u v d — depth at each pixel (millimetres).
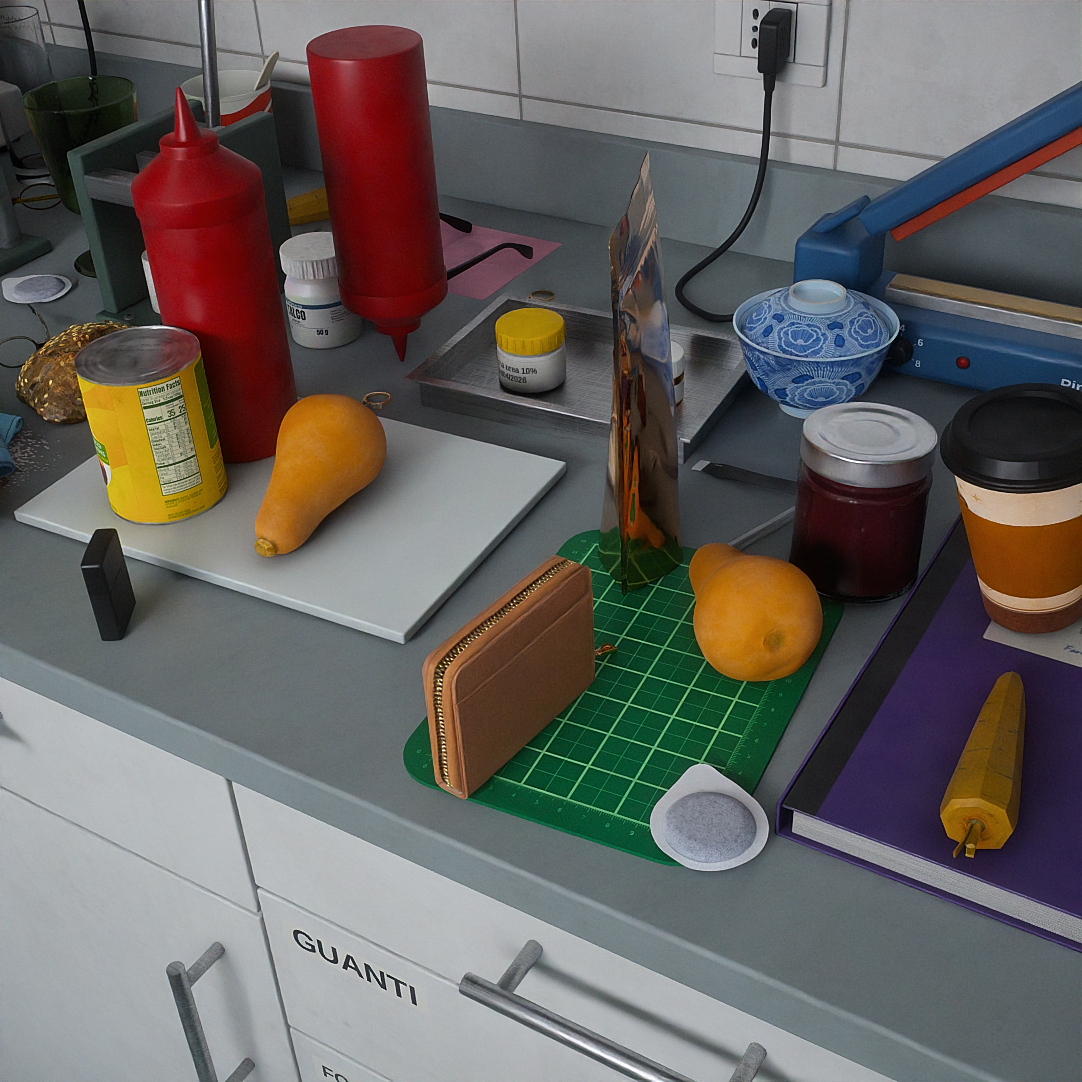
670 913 644
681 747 728
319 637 818
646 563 830
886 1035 590
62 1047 1231
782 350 942
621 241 704
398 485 926
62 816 986
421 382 1010
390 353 1101
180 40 1460
